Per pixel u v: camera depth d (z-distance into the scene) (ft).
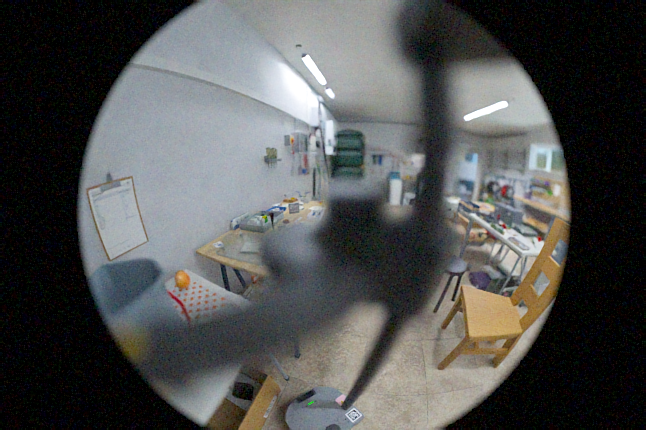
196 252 2.525
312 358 2.884
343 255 0.551
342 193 0.556
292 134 6.086
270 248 0.600
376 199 0.557
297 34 3.267
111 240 1.044
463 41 0.184
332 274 0.456
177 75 1.550
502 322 1.567
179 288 1.787
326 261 0.551
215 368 0.204
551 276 1.002
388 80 6.289
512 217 3.589
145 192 1.609
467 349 1.784
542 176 4.913
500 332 1.412
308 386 2.217
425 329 3.291
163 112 1.605
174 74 1.484
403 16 0.207
